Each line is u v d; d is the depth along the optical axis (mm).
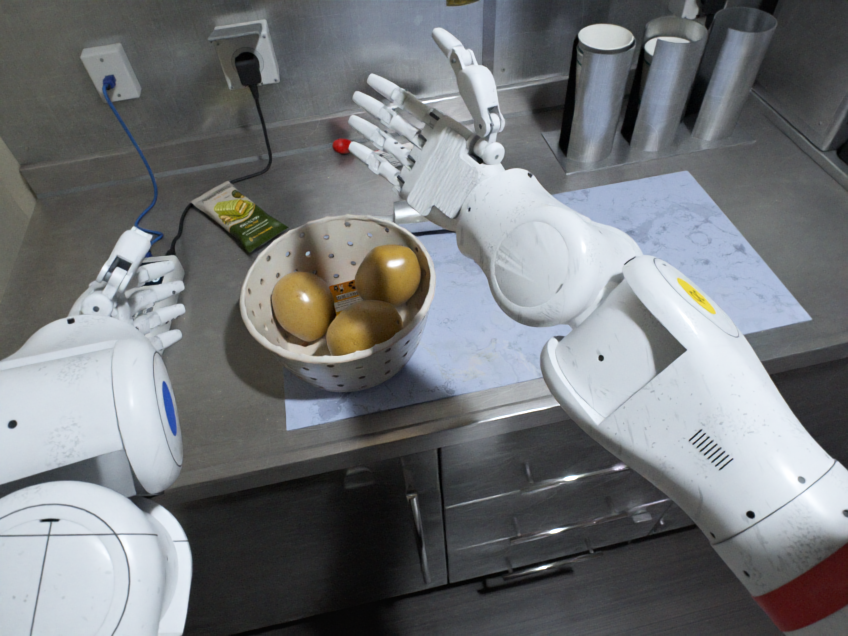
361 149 520
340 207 979
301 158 1077
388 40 982
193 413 734
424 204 464
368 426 708
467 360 759
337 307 760
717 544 301
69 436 243
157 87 961
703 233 885
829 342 740
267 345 640
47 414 243
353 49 981
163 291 493
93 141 1008
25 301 879
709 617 1341
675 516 1252
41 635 205
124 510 229
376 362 653
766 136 1040
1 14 833
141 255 379
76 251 946
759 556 279
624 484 1022
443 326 797
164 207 1007
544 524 1101
